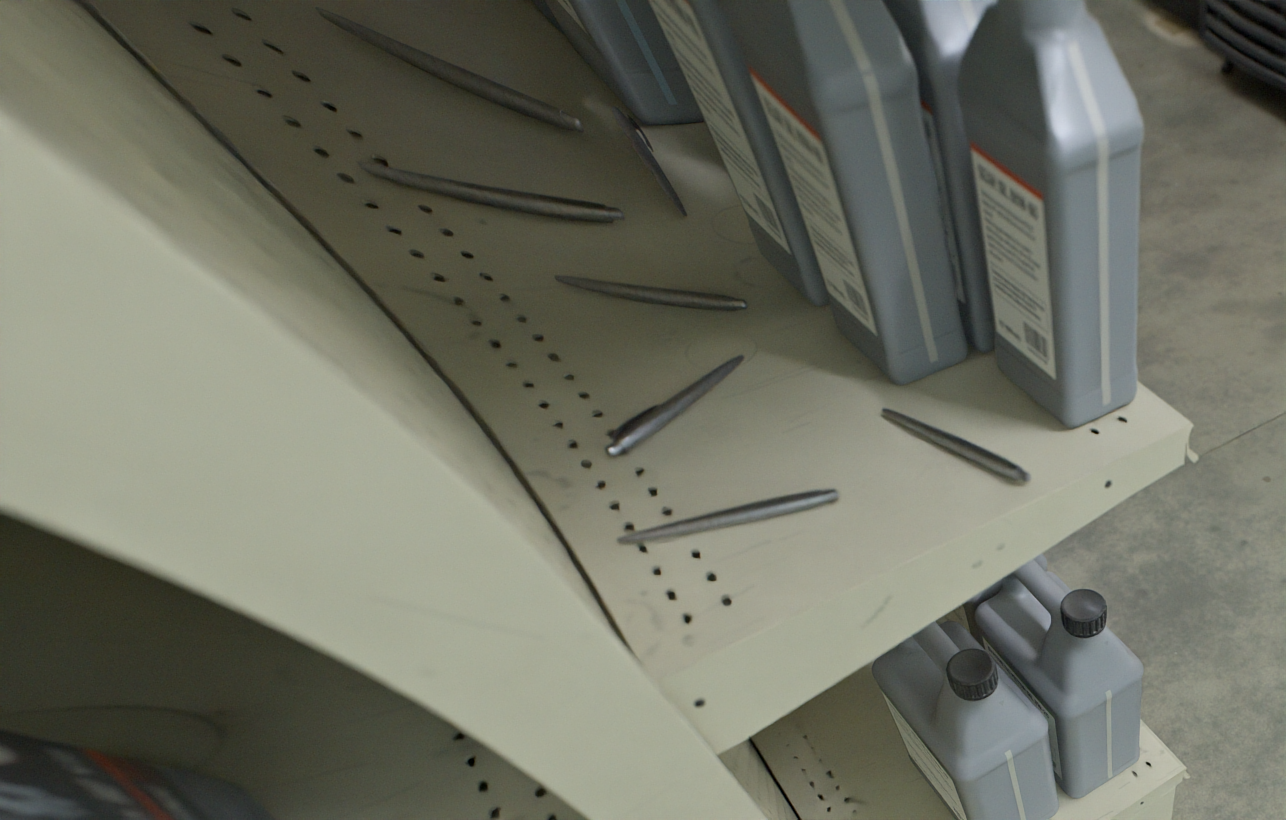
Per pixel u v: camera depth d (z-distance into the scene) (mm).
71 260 264
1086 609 791
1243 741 1276
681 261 680
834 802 1020
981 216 509
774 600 476
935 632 811
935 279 553
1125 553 1511
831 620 489
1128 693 901
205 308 271
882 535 507
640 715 429
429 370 562
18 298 266
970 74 454
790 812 972
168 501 293
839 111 462
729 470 540
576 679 391
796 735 1076
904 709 853
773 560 494
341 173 678
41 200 259
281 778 524
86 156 329
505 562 337
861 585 485
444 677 357
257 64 722
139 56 732
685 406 571
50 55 445
